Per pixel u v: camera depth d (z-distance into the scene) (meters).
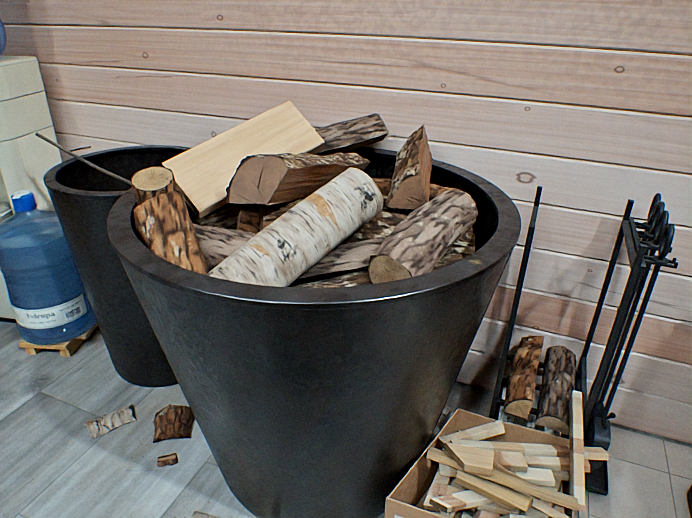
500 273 0.838
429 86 1.192
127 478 1.207
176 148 1.498
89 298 1.380
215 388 0.819
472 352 1.468
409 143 1.166
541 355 1.382
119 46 1.496
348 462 0.907
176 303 0.716
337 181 0.851
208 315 0.697
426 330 0.740
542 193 1.194
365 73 1.239
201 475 1.221
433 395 0.906
